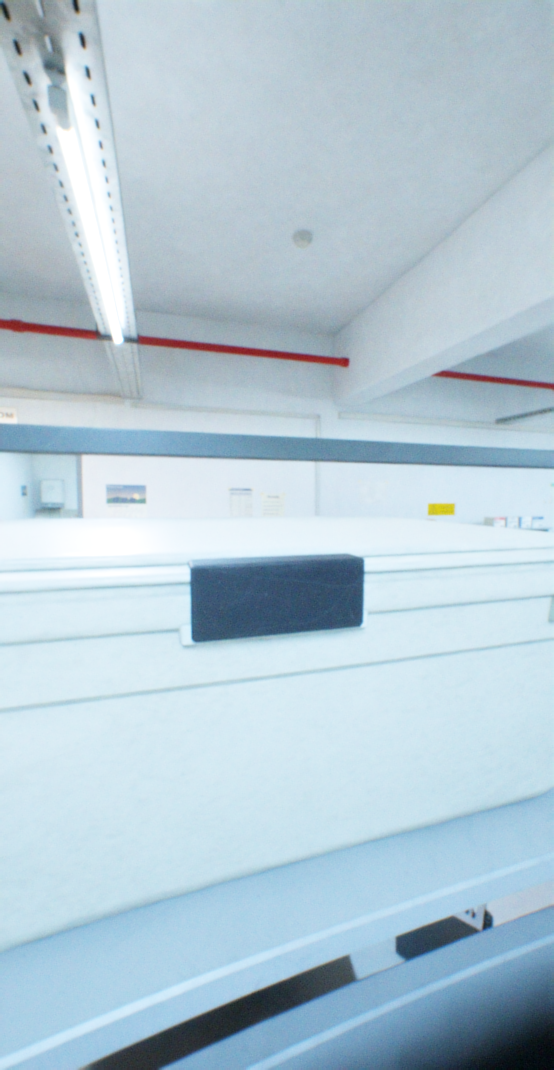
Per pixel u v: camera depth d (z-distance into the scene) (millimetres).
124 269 1369
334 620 221
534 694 301
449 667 272
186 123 1650
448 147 1753
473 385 4312
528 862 278
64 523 430
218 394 3526
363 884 260
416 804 285
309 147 1751
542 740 312
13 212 2182
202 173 1894
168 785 227
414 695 267
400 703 265
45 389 3132
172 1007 207
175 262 2614
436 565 244
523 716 301
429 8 1287
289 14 1298
